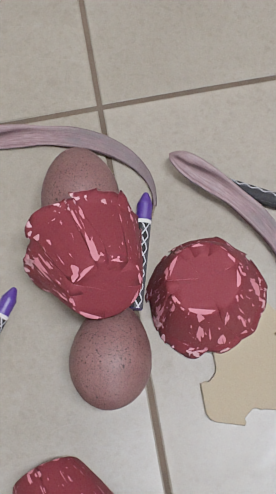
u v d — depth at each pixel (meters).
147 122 0.664
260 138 0.657
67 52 0.681
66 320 0.628
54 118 0.669
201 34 0.681
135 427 0.607
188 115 0.664
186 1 0.688
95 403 0.571
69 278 0.548
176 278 0.572
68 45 0.683
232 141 0.657
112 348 0.563
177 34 0.681
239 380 0.606
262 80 0.670
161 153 0.657
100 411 0.611
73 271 0.547
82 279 0.547
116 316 0.581
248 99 0.665
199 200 0.647
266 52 0.675
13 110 0.671
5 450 0.607
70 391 0.615
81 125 0.666
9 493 0.599
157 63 0.676
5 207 0.652
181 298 0.567
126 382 0.563
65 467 0.554
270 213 0.642
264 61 0.673
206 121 0.662
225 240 0.638
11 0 0.695
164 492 0.596
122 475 0.599
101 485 0.554
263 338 0.612
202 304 0.564
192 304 0.565
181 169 0.630
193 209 0.645
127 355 0.564
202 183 0.628
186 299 0.566
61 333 0.626
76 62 0.679
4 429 0.611
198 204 0.646
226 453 0.600
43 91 0.674
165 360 0.618
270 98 0.665
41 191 0.616
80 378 0.568
